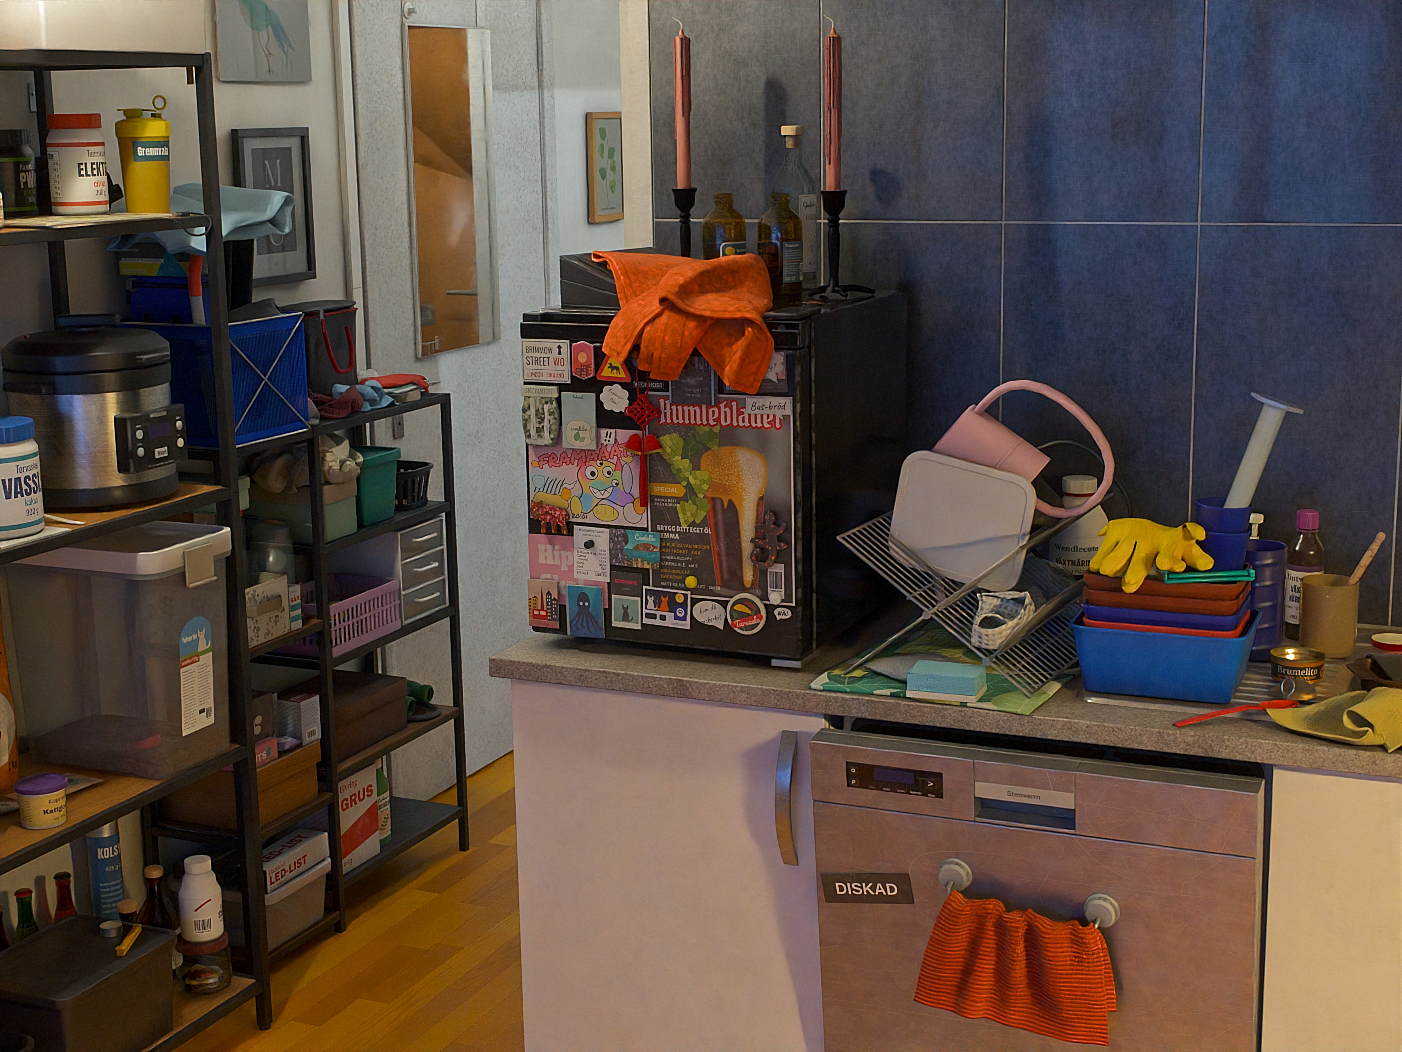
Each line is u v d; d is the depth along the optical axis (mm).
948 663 2747
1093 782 2582
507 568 5335
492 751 5327
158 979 3528
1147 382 3125
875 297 3061
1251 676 2798
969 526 2845
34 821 3269
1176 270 3075
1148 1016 2651
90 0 3162
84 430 3351
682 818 2922
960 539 2856
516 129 5222
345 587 4432
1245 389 3067
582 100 5538
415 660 4945
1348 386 3004
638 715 2919
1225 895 2557
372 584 4401
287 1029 3810
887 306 3092
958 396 3254
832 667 2891
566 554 2976
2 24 3103
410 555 4454
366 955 4138
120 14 3228
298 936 4114
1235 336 3058
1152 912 2605
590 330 2889
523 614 5432
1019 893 2675
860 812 2738
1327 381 3015
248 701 3682
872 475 3081
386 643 4338
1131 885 2606
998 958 2668
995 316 3204
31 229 3119
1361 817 2522
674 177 3383
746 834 2884
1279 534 3088
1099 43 3057
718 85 3320
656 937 2979
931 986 2710
